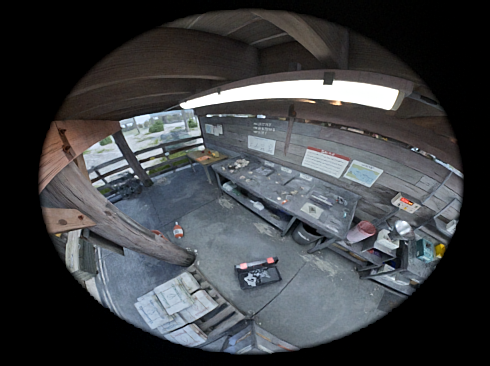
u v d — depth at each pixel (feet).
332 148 4.126
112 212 1.616
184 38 0.532
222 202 8.185
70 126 0.801
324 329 1.686
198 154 10.202
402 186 2.775
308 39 0.288
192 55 0.746
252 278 4.081
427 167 1.892
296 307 2.857
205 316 2.489
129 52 0.353
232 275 4.204
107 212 1.488
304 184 5.676
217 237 5.879
